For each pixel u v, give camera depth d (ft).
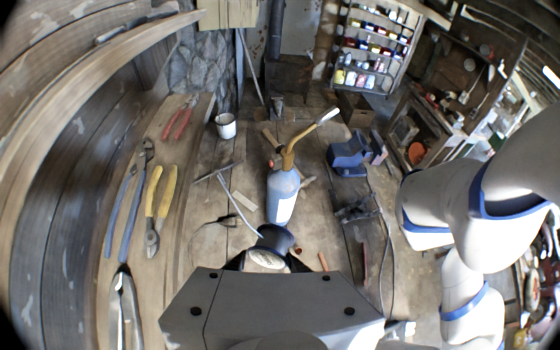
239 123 2.720
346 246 1.744
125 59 0.337
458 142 4.192
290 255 0.669
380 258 1.655
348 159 2.192
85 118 0.507
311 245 1.716
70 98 0.175
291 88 7.794
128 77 0.811
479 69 2.906
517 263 1.416
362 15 6.911
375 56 8.901
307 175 2.243
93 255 0.497
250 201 1.939
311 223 1.864
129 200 0.777
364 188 2.206
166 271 0.611
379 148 2.102
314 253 1.667
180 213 0.806
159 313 0.485
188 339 0.166
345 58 8.562
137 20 0.548
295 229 1.808
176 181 0.899
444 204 0.464
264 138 2.565
